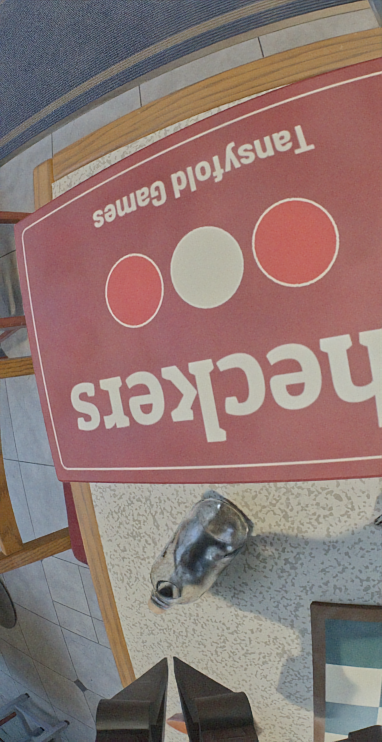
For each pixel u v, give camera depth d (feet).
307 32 2.697
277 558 0.858
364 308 0.584
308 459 0.665
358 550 0.760
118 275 0.811
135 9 3.504
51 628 6.003
